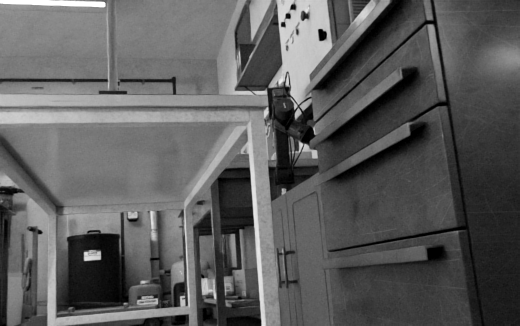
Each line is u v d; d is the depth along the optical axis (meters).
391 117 1.068
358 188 1.232
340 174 1.336
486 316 0.835
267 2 3.821
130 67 5.861
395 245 1.065
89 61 5.779
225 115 1.250
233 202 2.590
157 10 4.905
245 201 2.604
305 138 1.799
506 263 0.863
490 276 0.852
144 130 1.389
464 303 0.847
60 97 1.163
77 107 1.175
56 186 2.033
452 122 0.902
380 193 1.124
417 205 0.979
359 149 1.222
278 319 1.172
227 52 5.418
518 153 0.915
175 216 5.604
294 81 2.301
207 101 1.237
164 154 1.664
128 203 2.588
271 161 2.601
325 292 1.612
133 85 5.823
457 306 0.865
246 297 2.942
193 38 5.527
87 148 1.522
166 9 4.899
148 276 5.412
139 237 5.479
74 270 4.884
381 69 1.105
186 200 2.570
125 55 5.805
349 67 1.265
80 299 4.807
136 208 2.601
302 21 2.175
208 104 1.236
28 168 1.707
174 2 4.788
